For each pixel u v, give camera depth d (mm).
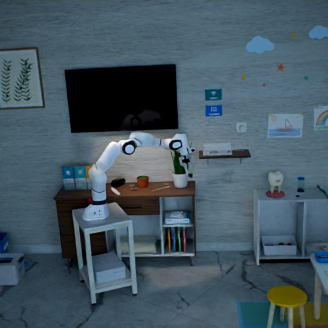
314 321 3752
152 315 3962
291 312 3492
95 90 4519
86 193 4581
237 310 3958
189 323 3832
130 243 4103
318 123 4492
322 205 4699
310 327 3686
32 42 4499
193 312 3968
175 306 4064
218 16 4292
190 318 3893
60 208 4564
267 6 4233
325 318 3779
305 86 4406
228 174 4713
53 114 4686
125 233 4968
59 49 4497
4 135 4792
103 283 4179
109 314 4011
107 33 4417
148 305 4101
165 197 4462
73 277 4616
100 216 4126
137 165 4766
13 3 4410
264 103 4482
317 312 3748
